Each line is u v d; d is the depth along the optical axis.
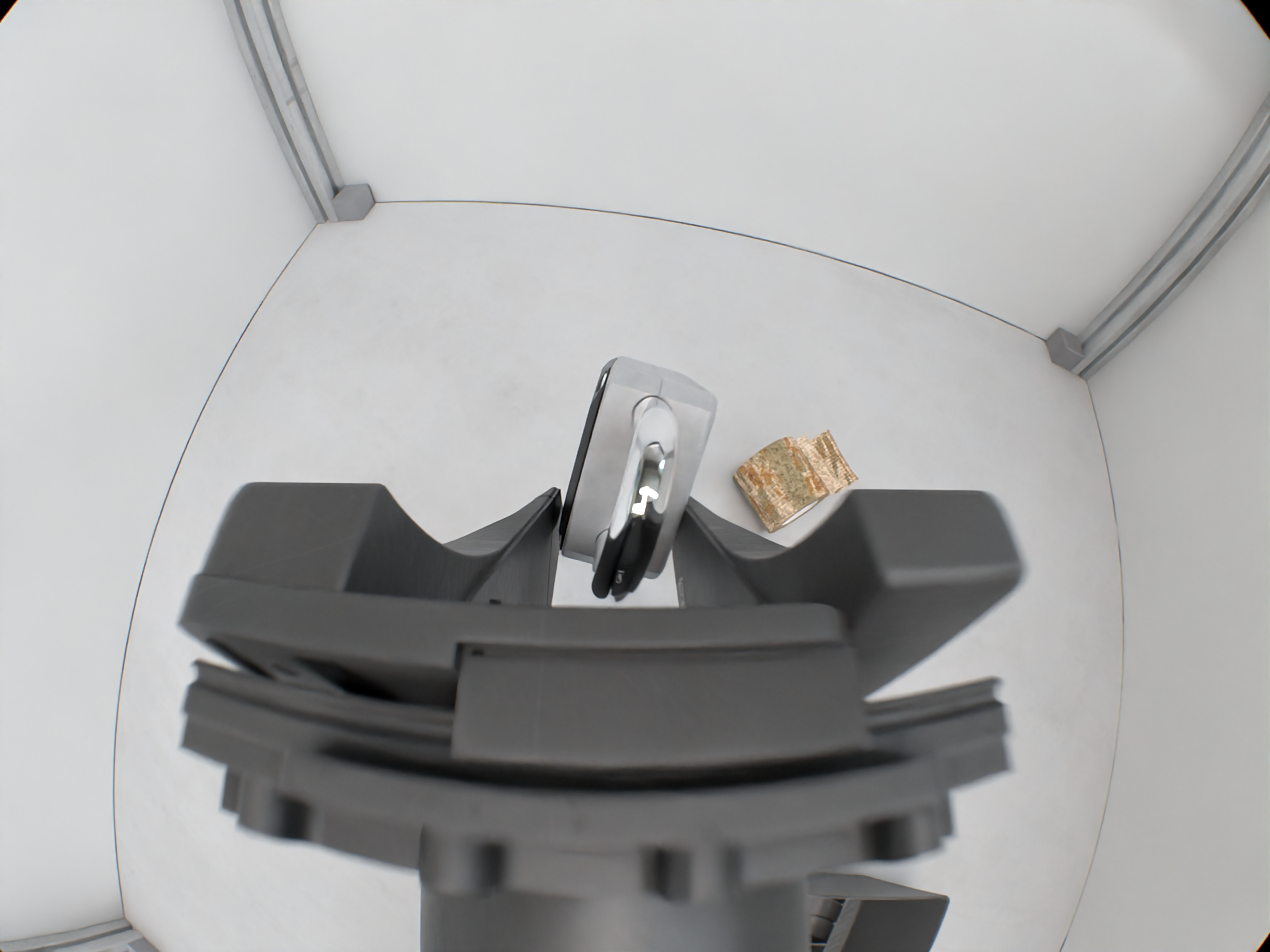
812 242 0.490
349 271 0.476
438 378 0.423
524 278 0.469
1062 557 0.379
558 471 0.394
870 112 0.323
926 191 0.379
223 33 0.213
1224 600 0.204
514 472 0.393
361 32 0.293
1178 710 0.227
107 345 0.254
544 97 0.379
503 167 0.468
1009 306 0.467
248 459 0.389
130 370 0.291
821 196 0.430
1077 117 0.220
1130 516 0.371
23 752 0.131
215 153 0.299
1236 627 0.179
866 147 0.360
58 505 0.221
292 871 0.256
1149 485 0.343
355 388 0.418
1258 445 0.175
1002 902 0.250
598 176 0.467
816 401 0.427
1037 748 0.309
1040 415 0.441
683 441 0.121
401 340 0.439
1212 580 0.226
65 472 0.227
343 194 0.484
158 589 0.334
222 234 0.361
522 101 0.385
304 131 0.380
